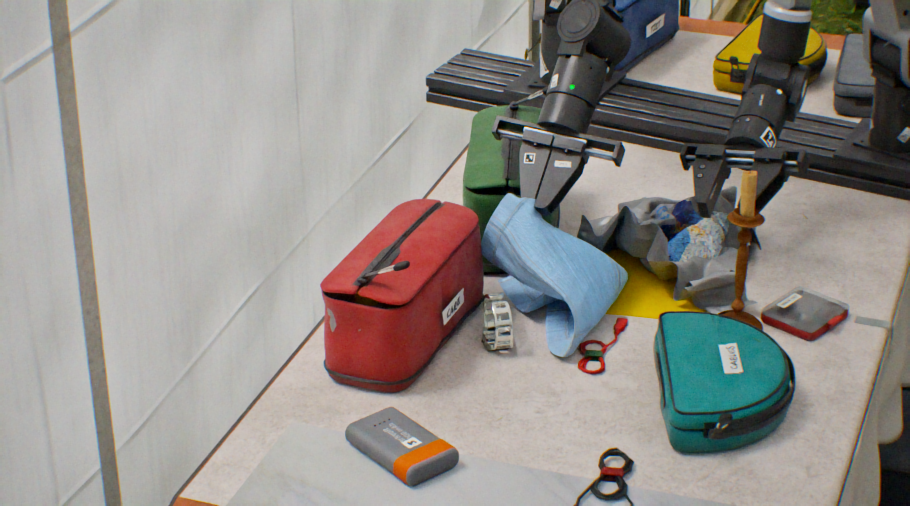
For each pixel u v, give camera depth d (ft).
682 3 14.375
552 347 6.714
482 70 8.705
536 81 8.495
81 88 5.909
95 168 6.077
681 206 7.430
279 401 6.441
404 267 6.242
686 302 7.009
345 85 8.061
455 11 9.286
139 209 6.428
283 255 7.688
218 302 7.149
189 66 6.606
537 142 6.864
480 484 5.974
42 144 5.741
